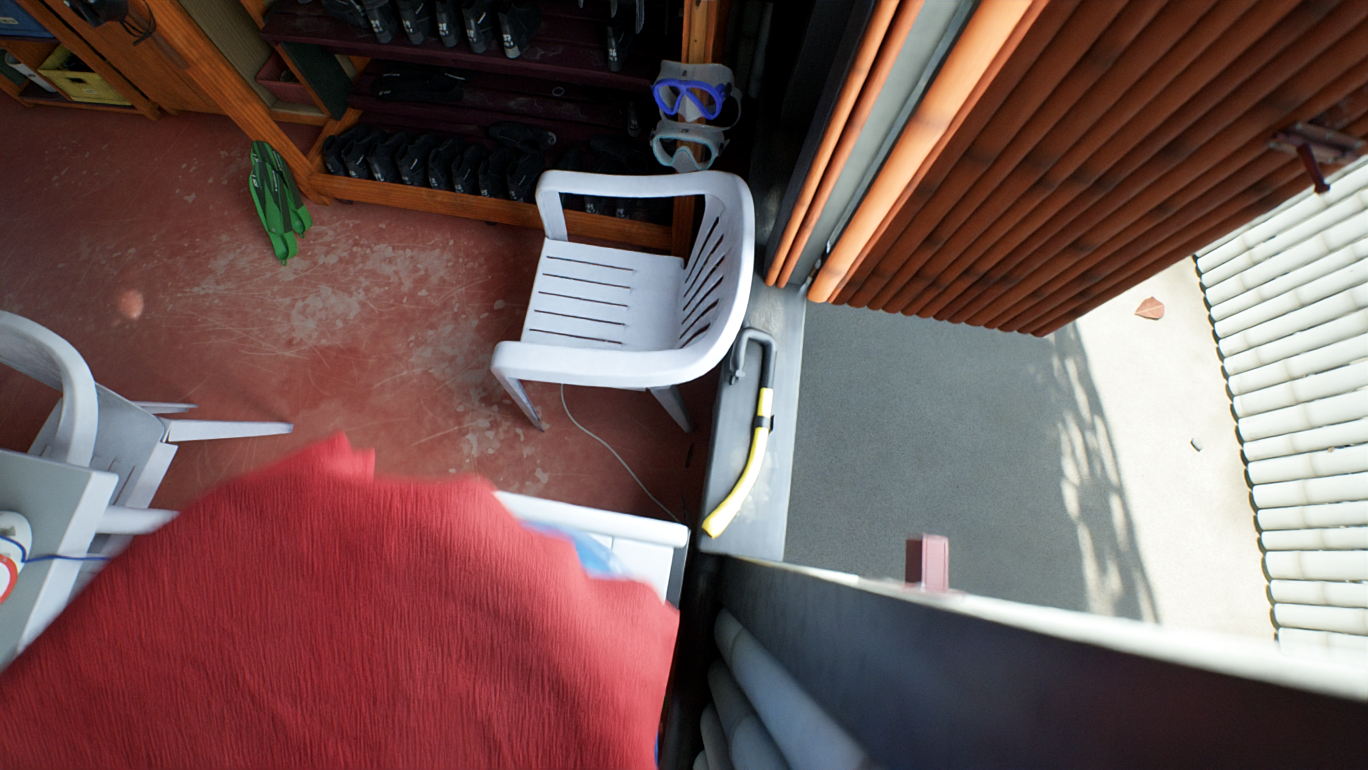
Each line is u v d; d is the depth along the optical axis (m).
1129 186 0.589
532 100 1.877
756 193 1.100
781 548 0.835
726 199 1.073
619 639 0.178
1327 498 1.404
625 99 1.903
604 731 0.156
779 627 0.428
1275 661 0.089
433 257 1.821
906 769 0.194
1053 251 0.736
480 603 0.169
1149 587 1.530
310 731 0.152
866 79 0.558
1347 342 1.413
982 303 0.912
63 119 1.991
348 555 0.170
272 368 1.633
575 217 1.733
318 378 1.631
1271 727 0.079
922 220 0.721
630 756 0.155
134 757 0.144
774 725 0.401
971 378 1.768
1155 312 1.925
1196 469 1.689
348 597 0.168
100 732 0.146
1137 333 1.884
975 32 0.450
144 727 0.148
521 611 0.168
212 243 1.795
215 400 1.581
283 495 0.177
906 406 1.715
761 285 1.015
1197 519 1.622
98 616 0.155
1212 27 0.395
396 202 1.782
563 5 1.506
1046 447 1.689
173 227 1.813
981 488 1.625
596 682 0.162
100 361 1.602
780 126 1.179
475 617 0.168
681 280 1.370
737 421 0.910
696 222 1.939
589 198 1.729
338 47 1.660
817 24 0.931
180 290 1.718
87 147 1.938
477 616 0.168
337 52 1.682
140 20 1.109
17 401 1.530
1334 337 1.454
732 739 0.528
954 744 0.168
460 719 0.157
